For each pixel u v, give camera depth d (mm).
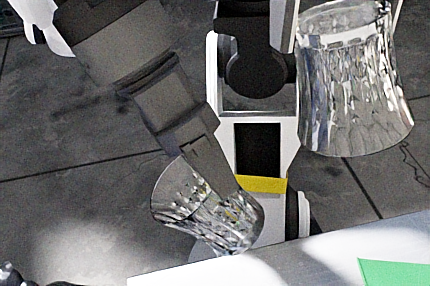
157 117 397
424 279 582
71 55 604
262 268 622
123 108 2352
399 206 1750
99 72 391
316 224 1508
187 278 620
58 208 1879
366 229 656
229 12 728
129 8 372
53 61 2758
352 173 1898
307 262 624
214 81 802
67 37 386
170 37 397
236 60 766
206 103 402
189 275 623
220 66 813
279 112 871
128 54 378
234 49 781
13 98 2498
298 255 633
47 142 2198
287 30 321
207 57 811
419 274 588
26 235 1788
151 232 1751
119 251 1698
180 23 2992
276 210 891
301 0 3100
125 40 375
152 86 390
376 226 659
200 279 617
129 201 1877
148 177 1971
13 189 1981
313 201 1801
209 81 813
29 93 2522
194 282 615
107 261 1669
